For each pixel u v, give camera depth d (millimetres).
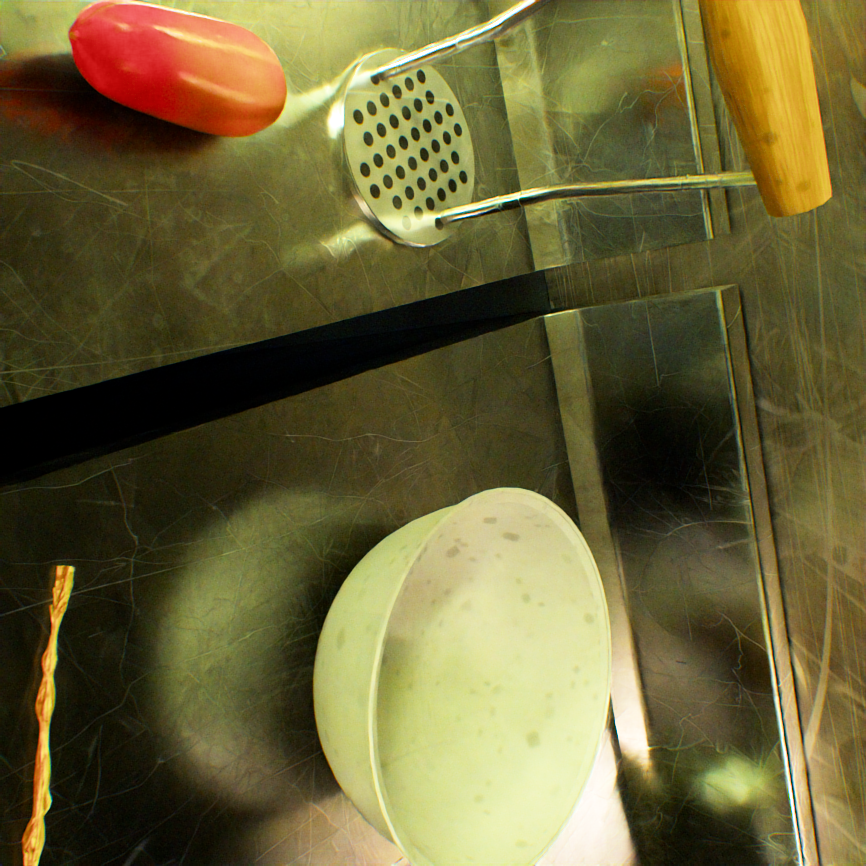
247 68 331
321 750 401
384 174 433
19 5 312
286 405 392
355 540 419
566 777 431
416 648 442
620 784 579
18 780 305
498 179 505
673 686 559
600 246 513
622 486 545
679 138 469
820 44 438
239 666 370
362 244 427
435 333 560
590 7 480
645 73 471
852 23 427
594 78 489
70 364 322
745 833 554
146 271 345
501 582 461
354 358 506
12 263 308
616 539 556
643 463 532
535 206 521
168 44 304
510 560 453
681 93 462
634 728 579
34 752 309
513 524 432
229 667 367
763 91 332
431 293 461
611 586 562
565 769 434
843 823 537
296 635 392
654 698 570
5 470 345
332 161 415
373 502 428
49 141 319
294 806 389
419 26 461
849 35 429
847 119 439
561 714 450
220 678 364
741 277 491
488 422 492
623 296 537
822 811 543
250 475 377
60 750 315
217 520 365
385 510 434
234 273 374
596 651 448
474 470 483
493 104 503
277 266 390
